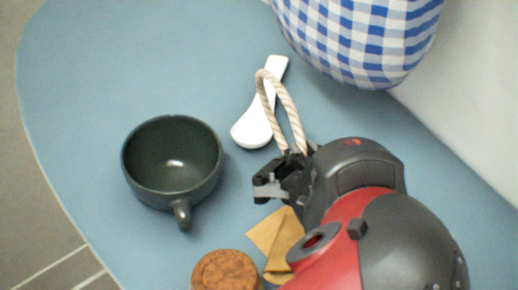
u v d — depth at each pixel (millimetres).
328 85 1219
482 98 1067
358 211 737
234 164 1152
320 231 741
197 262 1009
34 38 1276
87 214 1115
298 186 868
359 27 954
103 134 1181
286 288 710
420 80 1149
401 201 732
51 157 1163
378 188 779
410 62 982
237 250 1018
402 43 958
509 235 1087
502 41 991
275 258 1053
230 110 1199
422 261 674
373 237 692
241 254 1012
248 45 1261
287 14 1017
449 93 1113
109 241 1093
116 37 1274
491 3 975
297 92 1214
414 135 1171
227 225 1102
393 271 674
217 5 1304
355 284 682
